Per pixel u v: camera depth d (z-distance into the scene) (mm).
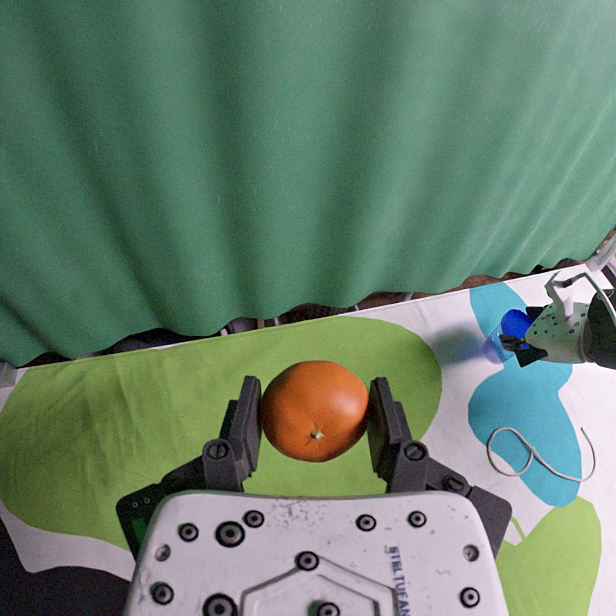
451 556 55
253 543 61
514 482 365
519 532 314
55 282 306
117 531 286
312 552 59
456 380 474
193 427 397
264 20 166
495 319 559
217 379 446
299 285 495
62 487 303
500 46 214
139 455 359
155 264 349
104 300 384
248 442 112
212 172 284
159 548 57
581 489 344
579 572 257
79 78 157
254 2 152
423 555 56
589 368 499
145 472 346
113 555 264
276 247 389
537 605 238
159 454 365
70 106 174
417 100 264
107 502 308
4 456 302
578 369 497
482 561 52
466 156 342
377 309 549
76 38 131
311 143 293
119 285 377
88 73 157
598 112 284
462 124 303
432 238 467
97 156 221
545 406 446
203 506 69
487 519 79
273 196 321
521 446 401
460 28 203
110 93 178
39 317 329
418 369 483
